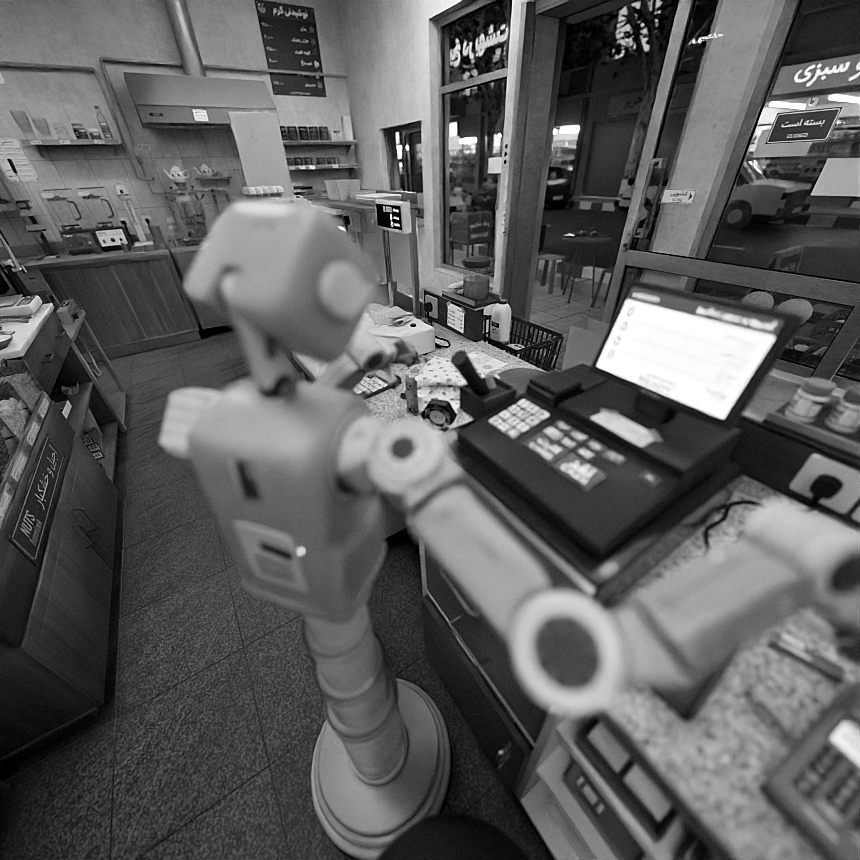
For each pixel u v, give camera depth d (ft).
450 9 8.965
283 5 11.851
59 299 10.785
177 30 10.459
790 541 0.918
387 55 11.265
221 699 4.167
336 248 1.076
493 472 2.203
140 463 7.639
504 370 3.976
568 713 0.857
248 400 1.349
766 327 1.701
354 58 12.737
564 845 2.978
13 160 10.402
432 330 4.299
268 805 3.458
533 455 2.145
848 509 2.190
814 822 1.195
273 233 1.039
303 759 3.719
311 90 13.208
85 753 3.813
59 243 11.612
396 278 5.920
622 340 2.217
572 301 15.441
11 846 3.297
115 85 10.785
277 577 1.529
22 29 9.543
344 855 3.190
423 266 13.432
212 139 12.415
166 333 12.633
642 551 1.754
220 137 12.498
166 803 3.491
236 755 3.761
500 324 5.587
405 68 10.796
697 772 1.374
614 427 2.123
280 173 9.674
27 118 10.215
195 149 12.305
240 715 4.038
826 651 1.691
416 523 1.165
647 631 0.902
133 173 11.794
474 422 2.673
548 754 2.694
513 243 9.565
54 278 10.530
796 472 2.366
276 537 1.366
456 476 1.193
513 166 8.537
